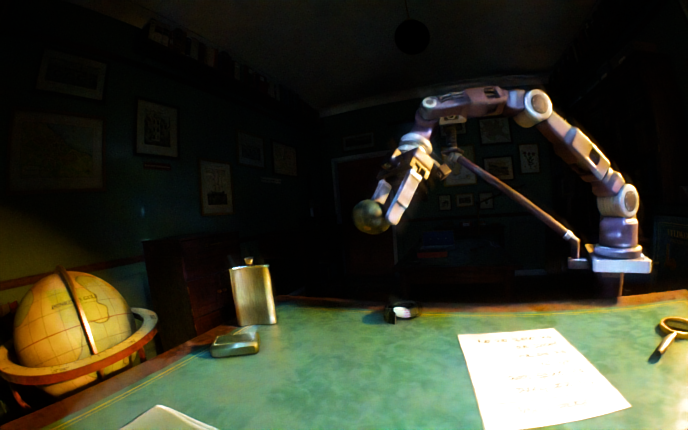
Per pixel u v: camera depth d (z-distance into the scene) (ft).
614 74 4.367
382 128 13.556
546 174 10.767
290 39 7.736
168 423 0.807
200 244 5.198
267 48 8.065
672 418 0.414
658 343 0.837
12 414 1.517
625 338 1.005
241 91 8.750
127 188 5.365
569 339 1.181
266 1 5.762
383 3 6.269
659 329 0.938
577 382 0.837
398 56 9.312
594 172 1.526
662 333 0.893
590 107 6.111
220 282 5.569
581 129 6.994
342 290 12.473
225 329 1.844
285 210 11.749
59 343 1.269
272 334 1.739
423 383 1.089
